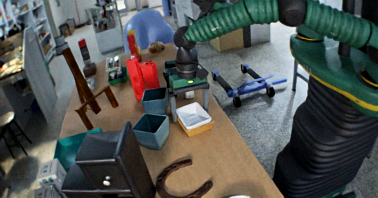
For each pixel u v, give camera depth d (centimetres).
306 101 98.2
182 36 64.9
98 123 89.6
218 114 85.3
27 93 268.8
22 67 214.9
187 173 64.8
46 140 228.3
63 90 327.6
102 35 406.5
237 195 56.6
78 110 81.3
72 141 80.0
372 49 51.7
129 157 44.5
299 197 99.4
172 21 562.2
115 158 40.1
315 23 50.2
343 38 51.2
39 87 251.2
